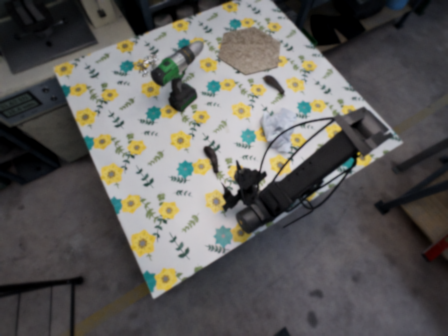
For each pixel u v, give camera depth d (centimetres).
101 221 165.2
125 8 155.7
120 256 157.6
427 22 249.2
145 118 95.4
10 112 118.1
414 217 153.8
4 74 114.2
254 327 146.1
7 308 145.0
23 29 113.2
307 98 101.8
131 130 93.2
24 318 143.5
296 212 172.4
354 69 222.5
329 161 51.2
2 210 165.4
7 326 141.8
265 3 122.1
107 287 150.9
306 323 147.9
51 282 119.9
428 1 241.2
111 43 123.5
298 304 151.4
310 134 95.5
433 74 223.9
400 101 211.3
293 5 221.4
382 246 166.1
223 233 80.6
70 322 132.2
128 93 99.3
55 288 149.7
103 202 169.9
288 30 115.8
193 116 96.5
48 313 144.8
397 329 148.5
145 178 86.5
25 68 114.3
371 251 164.6
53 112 132.4
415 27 245.8
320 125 97.2
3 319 142.9
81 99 97.5
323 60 109.7
